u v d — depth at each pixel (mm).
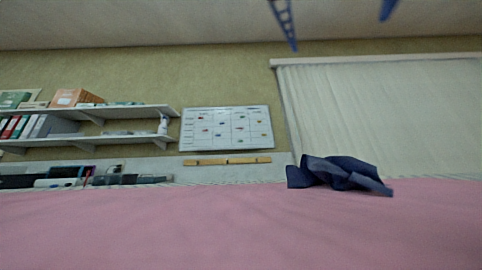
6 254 98
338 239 102
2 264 88
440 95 1364
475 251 84
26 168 1111
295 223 131
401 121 1262
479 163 1120
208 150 1208
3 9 1340
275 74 1628
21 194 364
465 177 381
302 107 1361
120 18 1458
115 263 85
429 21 1611
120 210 193
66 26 1519
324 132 1273
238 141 1265
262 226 128
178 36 1683
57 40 1678
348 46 1751
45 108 1140
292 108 1396
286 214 155
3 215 189
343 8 1440
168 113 1302
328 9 1445
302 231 116
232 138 1290
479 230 107
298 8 1425
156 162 1217
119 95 1503
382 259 80
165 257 89
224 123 1349
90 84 1565
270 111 1407
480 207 155
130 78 1592
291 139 1323
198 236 114
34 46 1747
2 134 1066
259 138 1287
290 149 1256
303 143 1228
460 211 146
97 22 1489
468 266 73
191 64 1664
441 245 90
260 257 85
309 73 1495
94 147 1268
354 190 262
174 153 1254
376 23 1612
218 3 1355
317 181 355
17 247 107
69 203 245
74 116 1291
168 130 1340
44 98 1499
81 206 221
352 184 251
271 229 121
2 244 112
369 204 179
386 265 75
